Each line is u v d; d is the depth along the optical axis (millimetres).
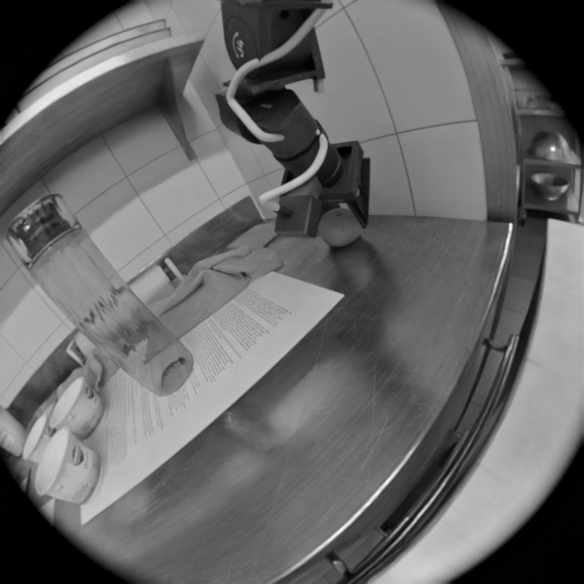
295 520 98
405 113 229
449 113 187
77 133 315
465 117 176
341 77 248
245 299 335
